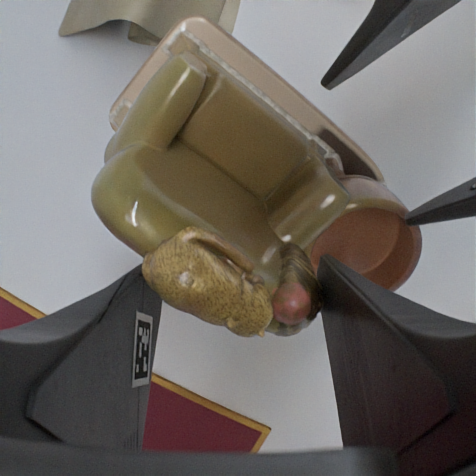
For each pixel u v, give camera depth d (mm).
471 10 273
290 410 284
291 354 282
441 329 73
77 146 274
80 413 75
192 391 282
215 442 280
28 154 274
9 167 274
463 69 275
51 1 269
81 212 276
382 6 116
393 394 80
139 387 118
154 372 281
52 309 279
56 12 269
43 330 77
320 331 282
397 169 278
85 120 273
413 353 70
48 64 271
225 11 269
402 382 75
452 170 278
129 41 271
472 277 282
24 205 275
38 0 269
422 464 67
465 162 278
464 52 275
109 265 278
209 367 282
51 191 275
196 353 281
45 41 270
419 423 67
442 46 274
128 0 209
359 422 102
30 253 277
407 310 89
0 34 269
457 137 277
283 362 282
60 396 67
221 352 281
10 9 268
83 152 274
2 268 277
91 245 277
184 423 279
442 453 60
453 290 282
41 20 269
